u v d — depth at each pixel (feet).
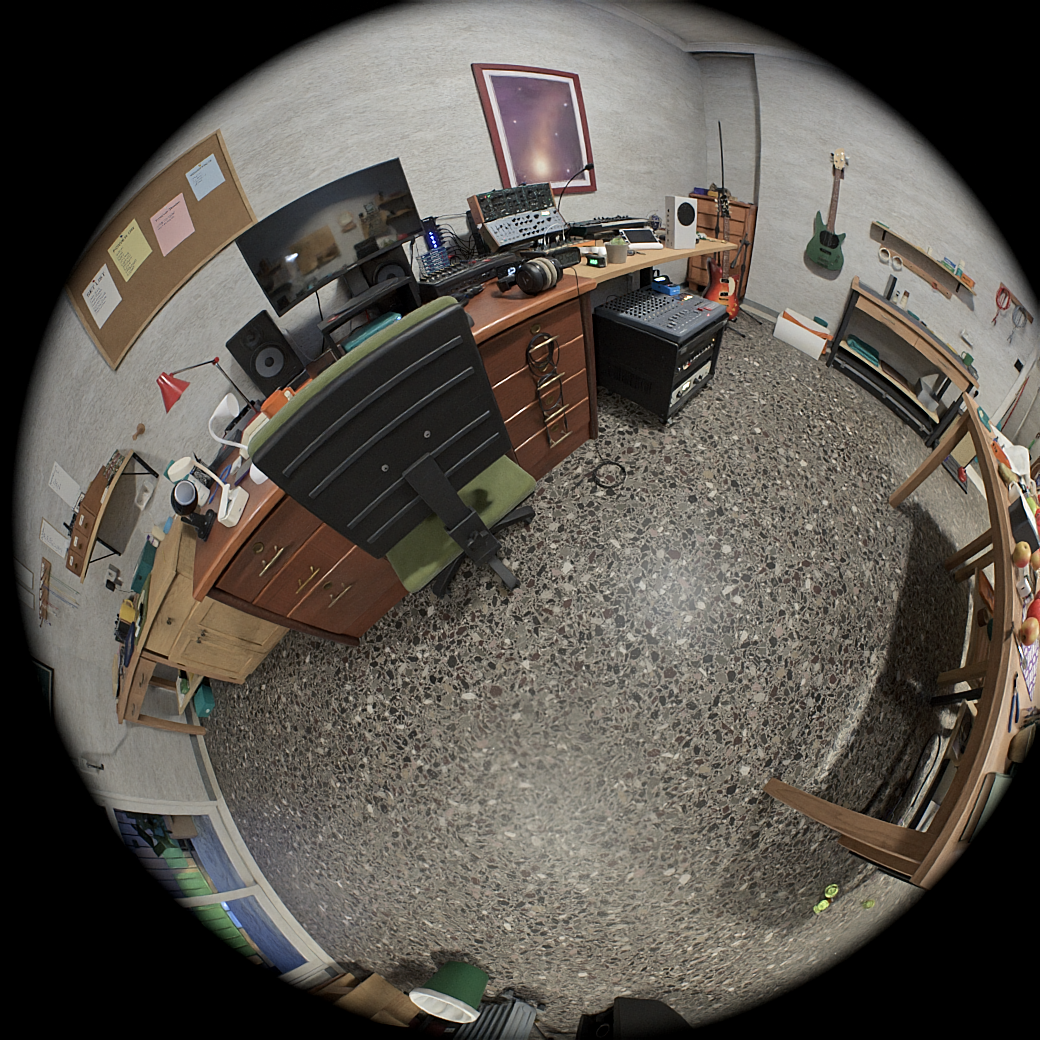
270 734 2.732
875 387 4.111
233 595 1.739
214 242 0.912
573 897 1.496
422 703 2.999
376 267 2.296
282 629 3.394
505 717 2.840
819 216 2.723
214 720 2.739
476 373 1.513
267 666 3.375
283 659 3.427
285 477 1.059
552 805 2.247
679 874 1.476
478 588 3.663
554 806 2.238
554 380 3.066
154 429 1.508
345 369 1.070
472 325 2.182
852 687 2.087
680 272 6.998
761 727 2.257
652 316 3.347
